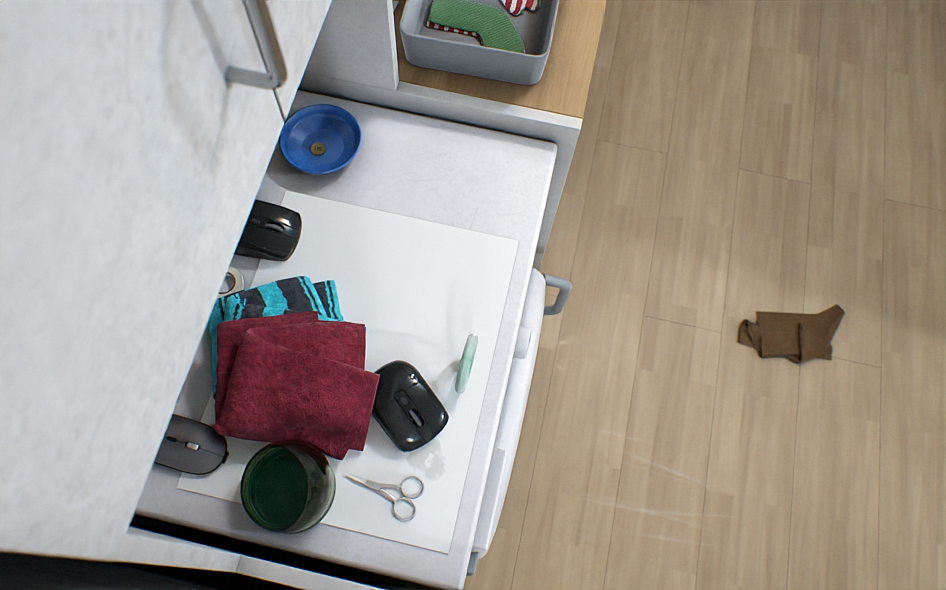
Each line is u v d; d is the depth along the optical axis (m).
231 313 0.900
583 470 1.714
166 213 0.421
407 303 0.955
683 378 1.804
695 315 1.867
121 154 0.363
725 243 1.945
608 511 1.681
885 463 1.739
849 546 1.666
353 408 0.857
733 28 2.217
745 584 1.630
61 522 0.383
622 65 2.155
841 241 1.957
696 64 2.163
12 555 0.624
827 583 1.636
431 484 0.870
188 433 0.866
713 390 1.794
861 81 2.156
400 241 0.988
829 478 1.722
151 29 0.364
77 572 0.615
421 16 1.084
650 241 1.942
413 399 0.874
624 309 1.868
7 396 0.317
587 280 1.895
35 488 0.353
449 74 1.053
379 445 0.886
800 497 1.704
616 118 2.084
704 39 2.199
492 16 1.078
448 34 1.075
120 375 0.410
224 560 0.733
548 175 1.035
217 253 0.504
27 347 0.323
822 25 2.231
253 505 0.838
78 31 0.311
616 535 1.662
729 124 2.087
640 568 1.637
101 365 0.387
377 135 1.051
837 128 2.092
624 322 1.854
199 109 0.432
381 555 0.840
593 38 1.084
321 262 0.974
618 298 1.878
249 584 1.087
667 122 2.084
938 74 2.173
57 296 0.337
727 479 1.715
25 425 0.334
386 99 1.062
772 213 1.983
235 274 0.956
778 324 1.861
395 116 1.064
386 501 0.862
